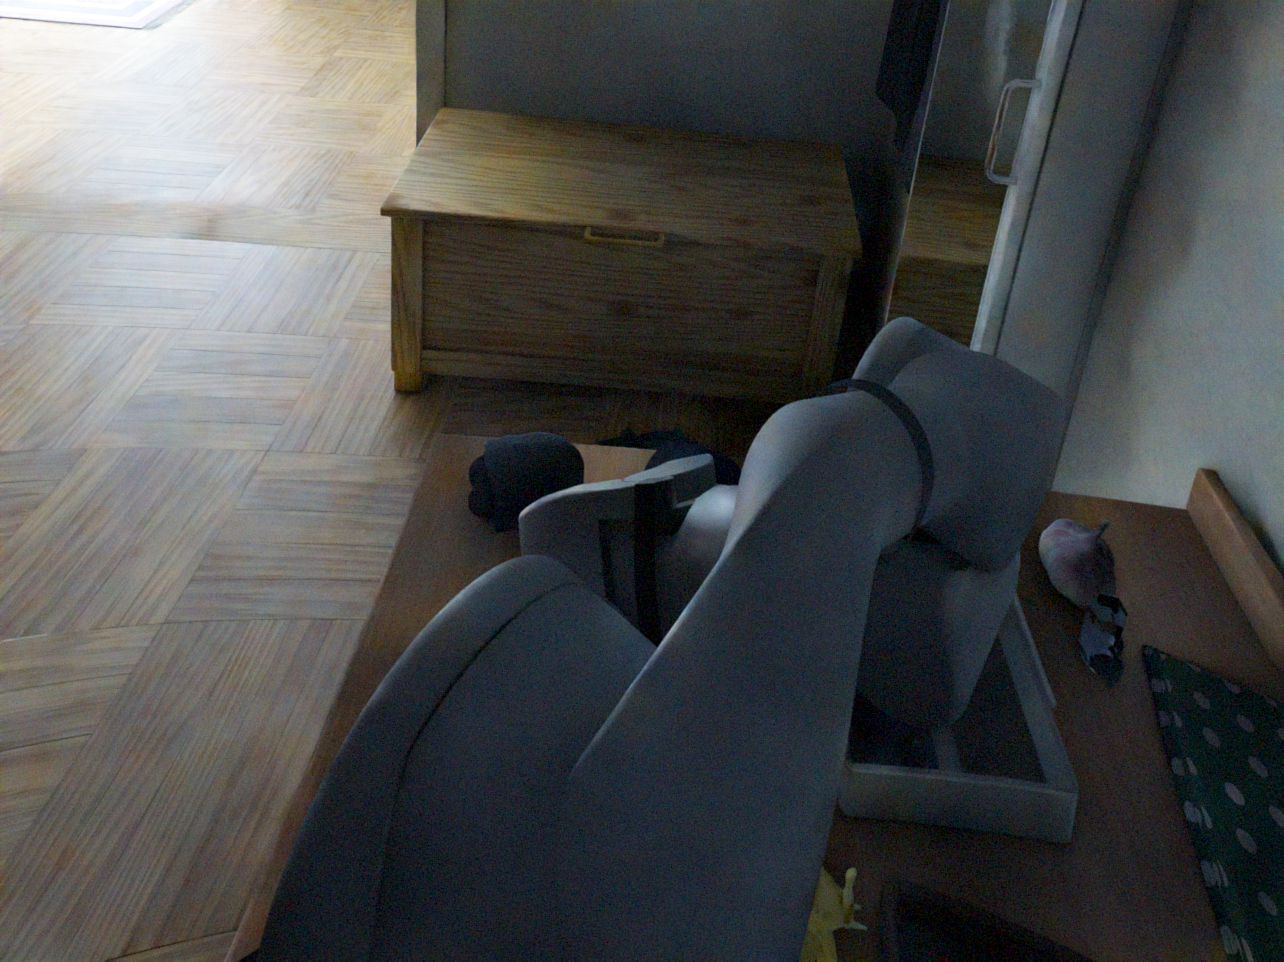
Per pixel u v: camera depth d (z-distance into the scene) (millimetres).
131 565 1692
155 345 2115
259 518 1768
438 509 789
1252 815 670
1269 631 769
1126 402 1056
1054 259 1103
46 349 2093
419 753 183
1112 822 662
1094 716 710
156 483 1822
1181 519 865
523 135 2145
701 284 1945
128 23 3482
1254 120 873
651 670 189
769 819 177
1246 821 667
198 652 1578
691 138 2208
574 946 164
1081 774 679
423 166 1994
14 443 1894
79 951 1349
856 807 633
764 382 2021
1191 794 672
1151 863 651
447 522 779
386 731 186
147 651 1582
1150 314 1020
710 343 1997
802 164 2155
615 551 490
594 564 493
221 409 1974
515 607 201
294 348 2134
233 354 2106
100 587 1663
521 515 552
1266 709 723
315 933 178
